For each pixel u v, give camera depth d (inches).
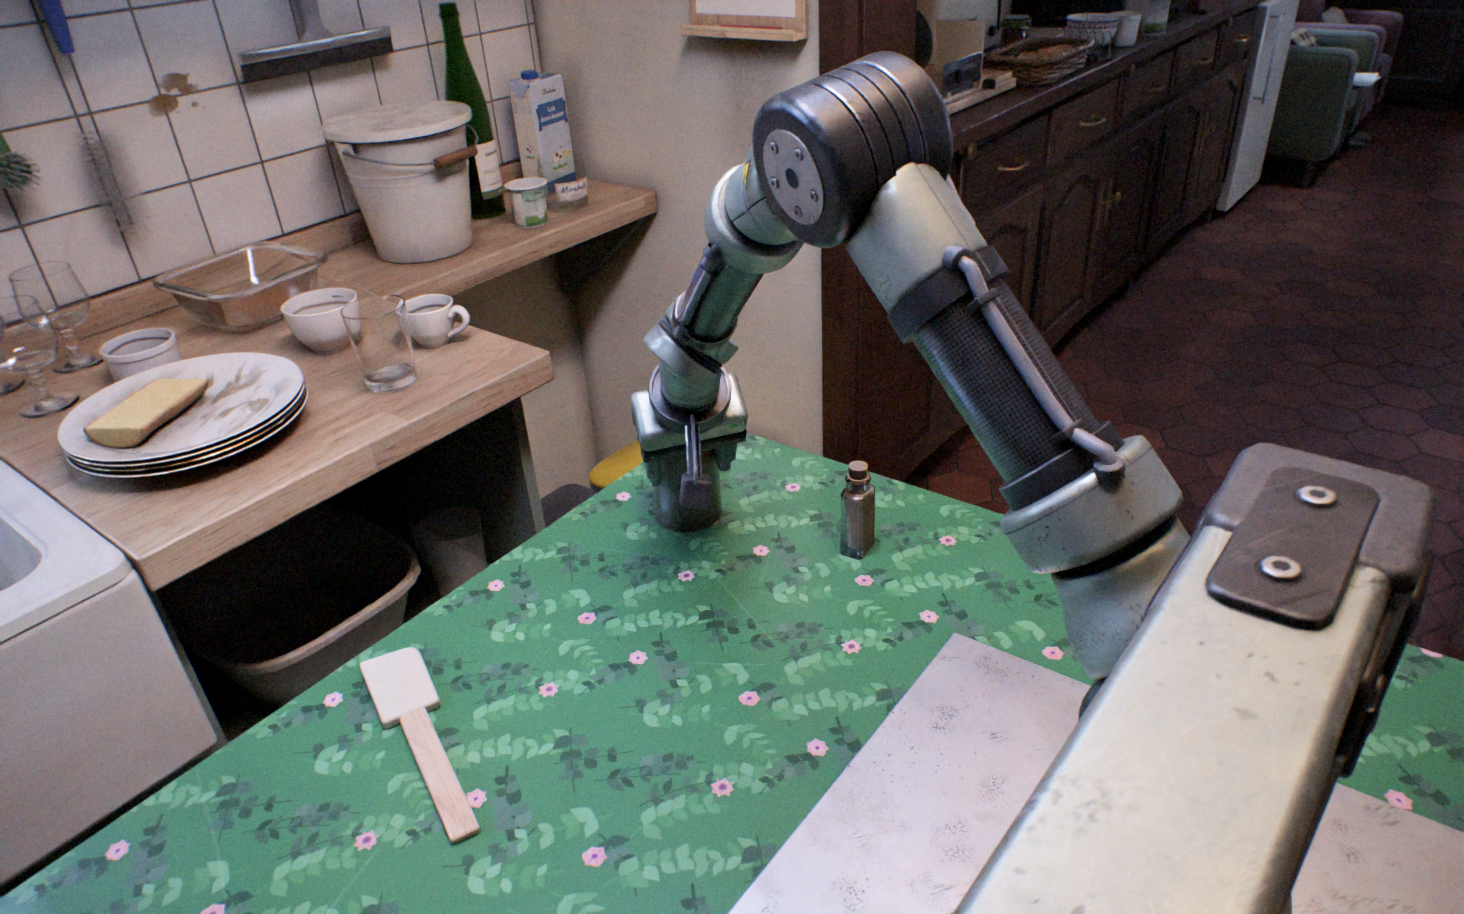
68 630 33.09
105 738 35.22
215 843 27.62
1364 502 6.39
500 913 25.33
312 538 57.10
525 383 46.67
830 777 28.58
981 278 16.90
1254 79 151.88
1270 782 4.64
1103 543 16.44
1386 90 224.70
